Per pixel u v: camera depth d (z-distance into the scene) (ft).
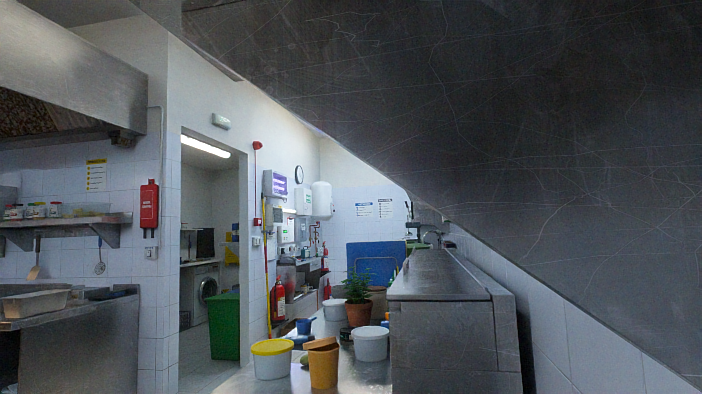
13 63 5.527
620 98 0.694
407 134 0.773
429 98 0.771
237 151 11.404
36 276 8.402
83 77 6.676
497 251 0.731
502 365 2.387
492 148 0.734
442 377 2.457
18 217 8.046
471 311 2.459
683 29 0.683
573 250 0.685
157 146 8.058
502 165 0.727
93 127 7.968
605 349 1.411
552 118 0.716
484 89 0.748
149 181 7.915
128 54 8.471
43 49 5.987
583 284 0.676
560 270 0.686
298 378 3.009
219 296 12.341
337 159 19.851
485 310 2.442
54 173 8.584
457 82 0.761
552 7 0.736
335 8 0.836
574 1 0.728
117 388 7.072
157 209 7.837
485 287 2.619
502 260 3.246
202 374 10.596
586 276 0.676
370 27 0.814
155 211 7.780
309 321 4.499
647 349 0.645
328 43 0.832
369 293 5.019
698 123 0.663
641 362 1.176
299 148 16.801
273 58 0.857
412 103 0.777
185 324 15.754
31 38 5.809
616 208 0.677
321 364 2.788
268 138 13.430
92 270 8.097
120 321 7.233
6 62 5.434
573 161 0.700
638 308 0.654
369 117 0.794
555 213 0.698
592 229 0.682
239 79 1.338
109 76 7.243
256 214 12.104
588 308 0.671
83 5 8.093
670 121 0.672
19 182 8.779
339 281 19.171
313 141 19.072
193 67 9.157
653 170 0.670
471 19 0.768
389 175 0.772
